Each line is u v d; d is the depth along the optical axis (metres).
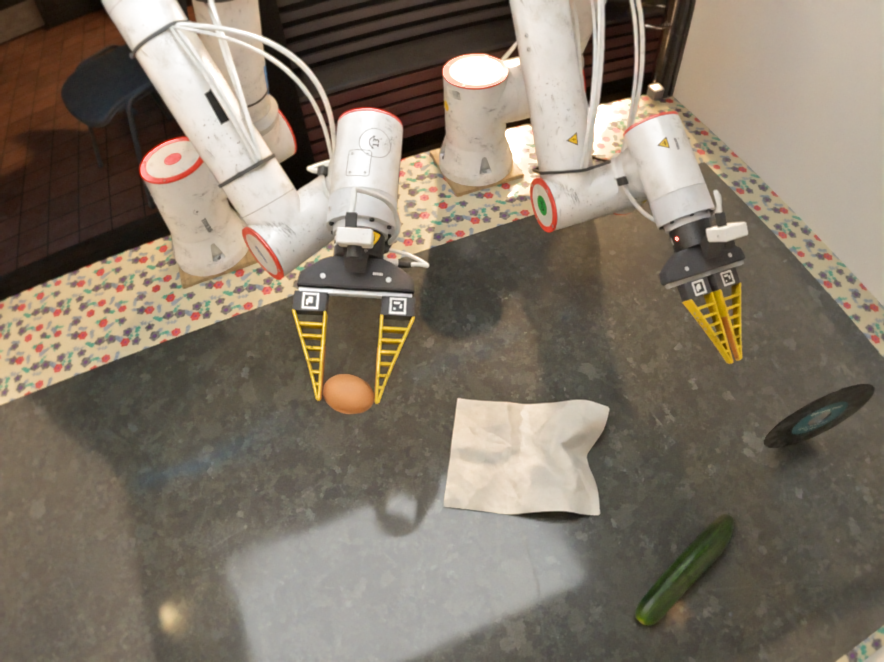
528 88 0.777
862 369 0.930
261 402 0.923
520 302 1.021
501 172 1.170
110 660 0.701
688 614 0.731
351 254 0.608
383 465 0.861
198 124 0.657
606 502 0.822
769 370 0.934
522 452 0.867
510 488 0.835
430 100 2.329
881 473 0.825
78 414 0.913
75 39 3.411
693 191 0.737
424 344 0.977
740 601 0.736
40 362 0.976
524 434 0.883
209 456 0.872
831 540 0.774
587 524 0.806
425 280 1.053
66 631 0.719
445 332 0.990
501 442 0.865
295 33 2.036
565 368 0.946
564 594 0.754
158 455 0.873
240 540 0.800
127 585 0.760
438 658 0.712
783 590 0.740
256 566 0.779
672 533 0.794
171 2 0.618
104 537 0.798
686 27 1.213
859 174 0.958
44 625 0.721
